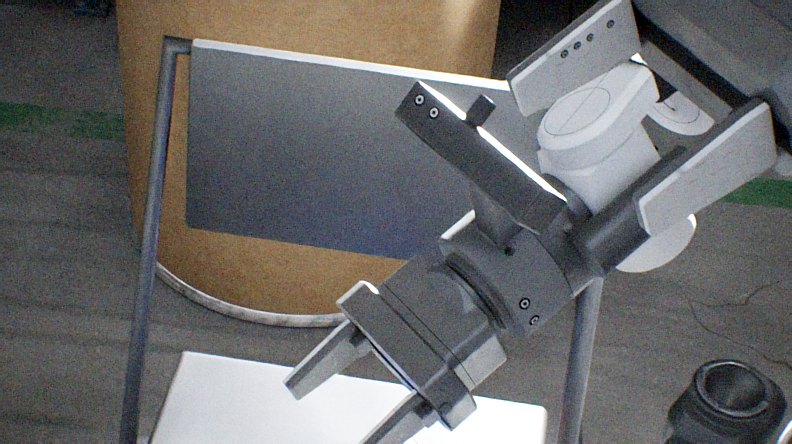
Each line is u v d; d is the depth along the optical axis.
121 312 2.179
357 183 1.386
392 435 0.921
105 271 2.243
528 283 0.929
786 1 0.556
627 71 0.964
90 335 2.139
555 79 0.603
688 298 2.281
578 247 0.931
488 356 0.937
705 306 2.270
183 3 1.865
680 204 0.546
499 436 1.461
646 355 2.181
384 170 1.375
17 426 2.002
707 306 2.270
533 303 0.935
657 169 0.933
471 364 0.930
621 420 2.080
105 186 2.394
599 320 2.231
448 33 1.931
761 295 2.297
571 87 0.611
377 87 1.335
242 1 1.821
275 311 2.165
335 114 1.354
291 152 1.380
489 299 0.937
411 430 0.931
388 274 2.163
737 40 0.547
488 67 2.108
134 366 1.395
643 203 0.535
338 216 1.406
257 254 2.096
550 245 0.931
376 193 1.388
